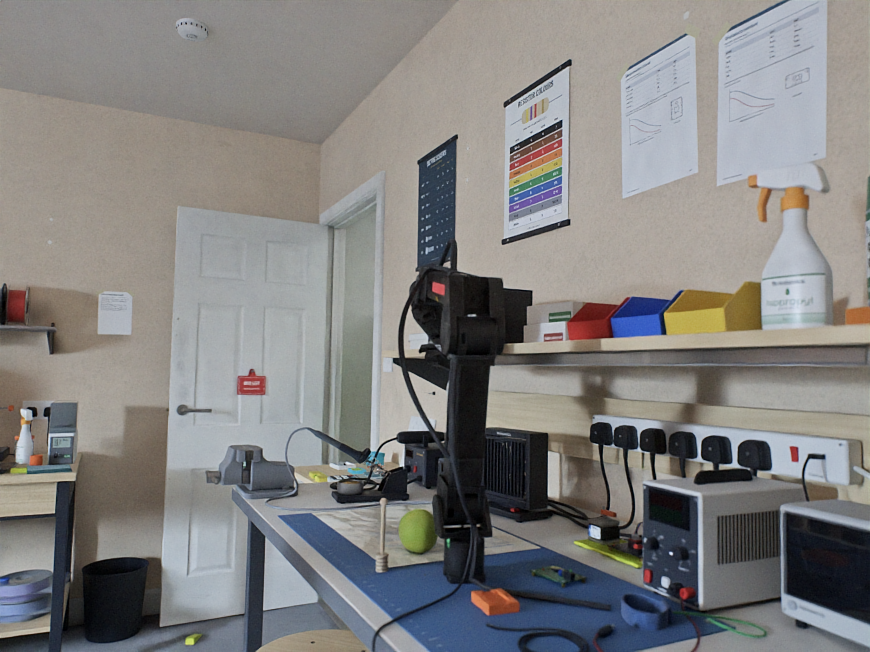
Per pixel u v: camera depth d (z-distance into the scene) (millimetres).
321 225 3458
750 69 1177
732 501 869
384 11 2303
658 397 1339
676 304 977
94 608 2822
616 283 1467
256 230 3291
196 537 3088
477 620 808
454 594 901
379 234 2752
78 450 3068
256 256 3285
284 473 1607
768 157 1136
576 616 827
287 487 1584
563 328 1268
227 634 2943
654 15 1398
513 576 985
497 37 1985
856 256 994
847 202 1010
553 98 1706
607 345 1034
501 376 1879
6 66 2784
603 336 1091
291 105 3140
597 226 1533
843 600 744
